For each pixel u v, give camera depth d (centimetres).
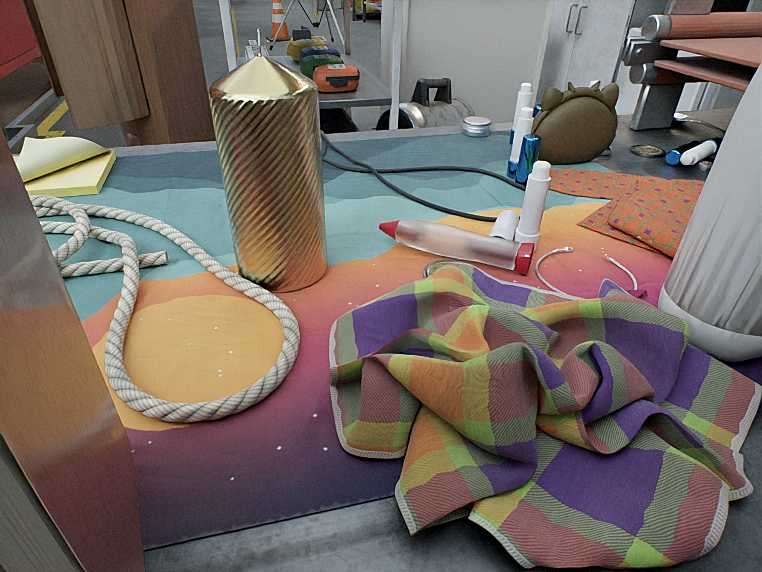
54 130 287.0
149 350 30.1
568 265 38.8
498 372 21.8
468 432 22.3
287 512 21.7
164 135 203.8
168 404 25.4
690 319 29.3
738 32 62.4
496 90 257.2
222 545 20.5
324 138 61.1
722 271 26.9
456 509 21.8
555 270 38.2
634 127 67.7
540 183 36.8
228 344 30.6
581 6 244.6
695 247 28.2
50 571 11.9
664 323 27.4
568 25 260.8
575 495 22.4
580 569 19.9
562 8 263.8
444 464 21.6
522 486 22.5
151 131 205.4
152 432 25.1
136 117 195.7
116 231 42.5
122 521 17.9
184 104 203.1
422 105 204.6
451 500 20.4
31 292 13.9
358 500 22.2
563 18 264.1
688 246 28.8
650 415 24.5
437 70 243.6
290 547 20.5
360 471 23.4
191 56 197.8
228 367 29.0
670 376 26.8
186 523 21.2
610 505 21.6
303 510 21.8
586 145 54.8
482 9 233.4
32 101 523.0
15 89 564.0
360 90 167.9
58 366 14.8
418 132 66.3
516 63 252.0
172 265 38.1
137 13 178.8
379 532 21.1
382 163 56.5
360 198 48.6
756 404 26.2
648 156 59.2
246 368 29.0
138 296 34.6
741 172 24.9
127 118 193.1
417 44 234.4
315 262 35.4
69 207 42.2
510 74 254.4
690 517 20.0
